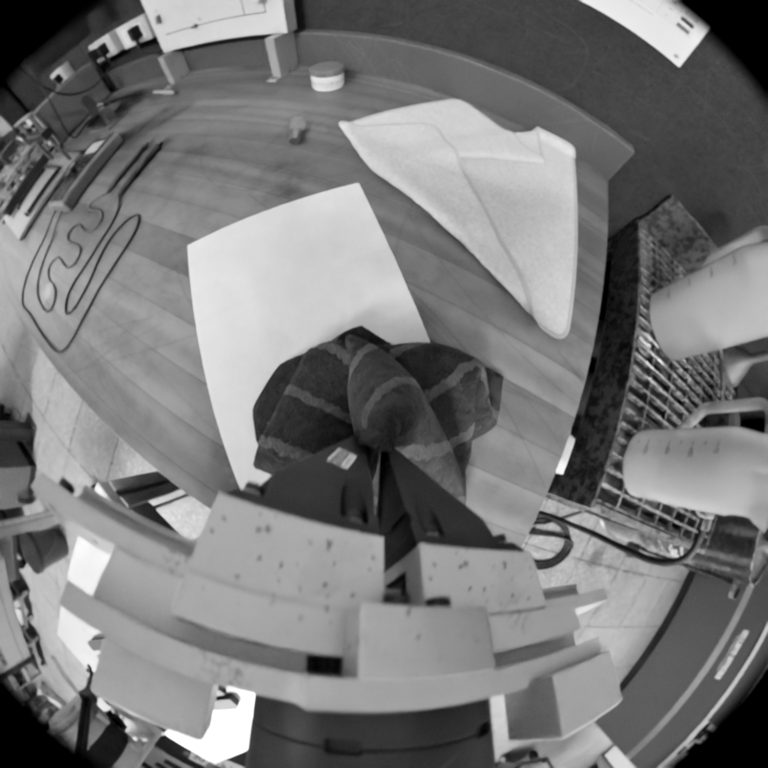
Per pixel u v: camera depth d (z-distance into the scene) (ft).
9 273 0.805
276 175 0.919
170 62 0.870
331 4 0.645
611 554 3.583
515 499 0.798
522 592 0.205
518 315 0.879
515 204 0.946
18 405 3.309
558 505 3.682
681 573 3.518
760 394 1.247
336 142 0.957
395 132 0.970
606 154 0.907
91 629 0.504
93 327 0.801
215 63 1.034
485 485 0.800
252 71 1.067
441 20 0.651
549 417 0.838
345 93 1.024
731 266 0.851
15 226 0.800
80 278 0.826
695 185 0.697
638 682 2.544
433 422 0.572
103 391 0.772
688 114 0.412
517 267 0.864
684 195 0.802
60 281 0.819
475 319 0.868
